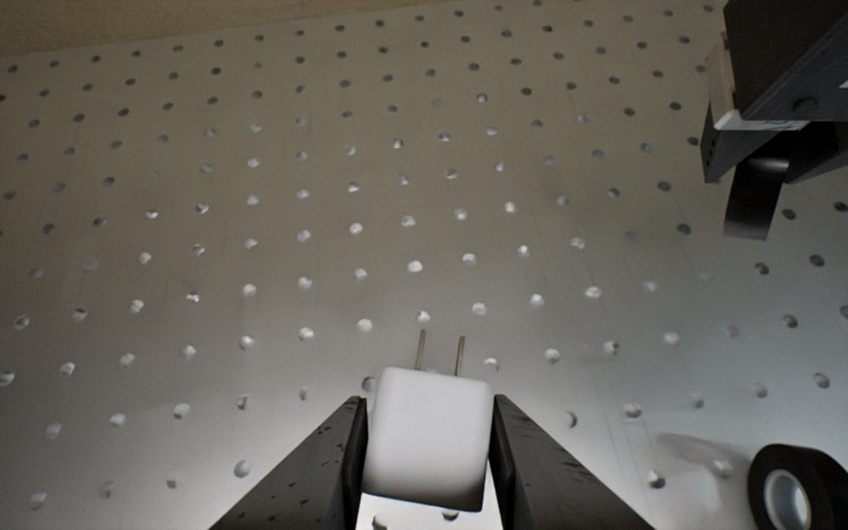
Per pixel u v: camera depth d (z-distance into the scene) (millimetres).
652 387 346
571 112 475
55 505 325
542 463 102
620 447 328
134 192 449
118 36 696
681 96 479
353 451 110
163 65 531
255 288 397
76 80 525
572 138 459
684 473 319
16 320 391
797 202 415
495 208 425
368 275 398
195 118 491
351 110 488
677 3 547
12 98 516
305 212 431
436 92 495
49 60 543
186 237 423
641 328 368
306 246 414
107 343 379
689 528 304
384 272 399
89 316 390
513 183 437
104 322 387
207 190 447
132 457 338
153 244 421
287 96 501
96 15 662
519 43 526
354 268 402
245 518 87
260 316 385
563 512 88
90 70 532
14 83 527
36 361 374
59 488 330
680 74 494
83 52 547
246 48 539
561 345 364
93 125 492
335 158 459
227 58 533
